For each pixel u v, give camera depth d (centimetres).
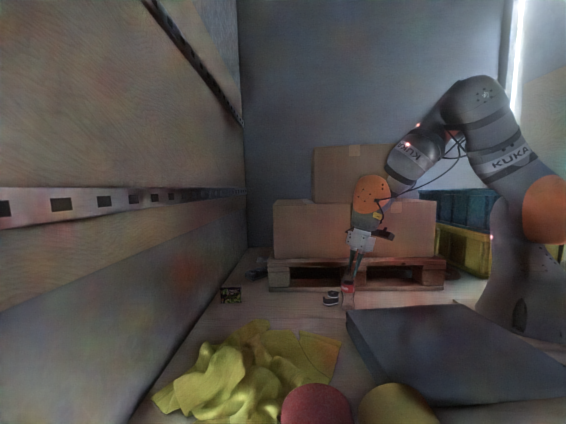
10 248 27.6
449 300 90.7
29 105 30.0
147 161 54.7
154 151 57.6
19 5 29.1
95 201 37.9
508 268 71.0
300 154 171.4
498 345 54.5
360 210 80.8
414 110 165.0
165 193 59.3
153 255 57.5
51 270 32.3
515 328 68.2
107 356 42.6
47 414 32.1
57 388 33.5
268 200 176.6
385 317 67.1
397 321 65.0
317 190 101.4
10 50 28.1
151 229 55.6
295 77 164.6
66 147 34.9
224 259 118.2
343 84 164.2
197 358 62.9
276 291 101.5
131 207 46.5
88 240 38.3
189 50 75.8
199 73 86.6
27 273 29.3
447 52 159.4
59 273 33.4
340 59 162.2
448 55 159.7
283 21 160.2
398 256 102.8
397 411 34.5
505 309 70.4
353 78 163.5
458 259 125.2
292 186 174.6
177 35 67.7
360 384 53.3
